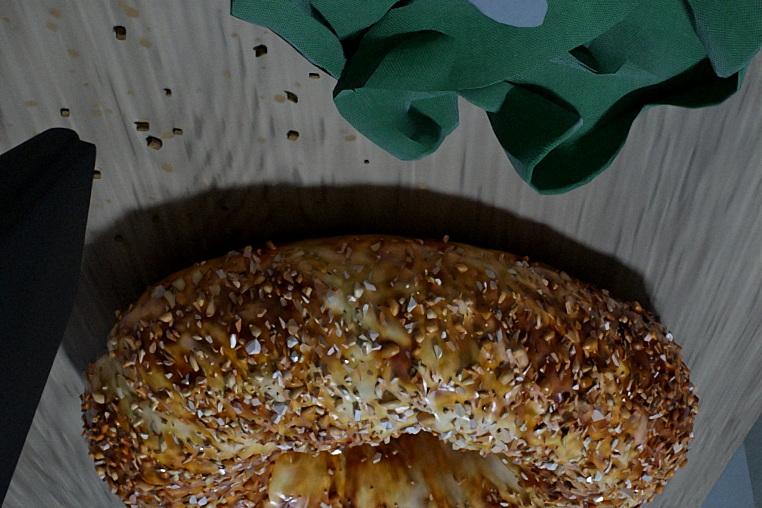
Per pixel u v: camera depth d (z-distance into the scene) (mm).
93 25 197
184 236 254
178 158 230
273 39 200
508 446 239
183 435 248
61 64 205
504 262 239
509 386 233
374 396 232
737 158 232
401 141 203
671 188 240
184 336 234
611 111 212
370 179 237
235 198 242
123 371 249
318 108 217
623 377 249
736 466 1652
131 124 220
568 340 240
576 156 212
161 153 228
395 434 242
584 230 254
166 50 202
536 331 236
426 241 240
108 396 258
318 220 249
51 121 219
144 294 250
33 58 204
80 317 286
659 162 232
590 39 188
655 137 225
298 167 233
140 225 250
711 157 231
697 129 223
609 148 210
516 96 206
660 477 273
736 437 356
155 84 210
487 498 300
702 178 237
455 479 305
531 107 205
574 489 268
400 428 241
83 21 196
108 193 240
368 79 192
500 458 291
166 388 240
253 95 213
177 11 194
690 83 206
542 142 202
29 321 64
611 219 250
